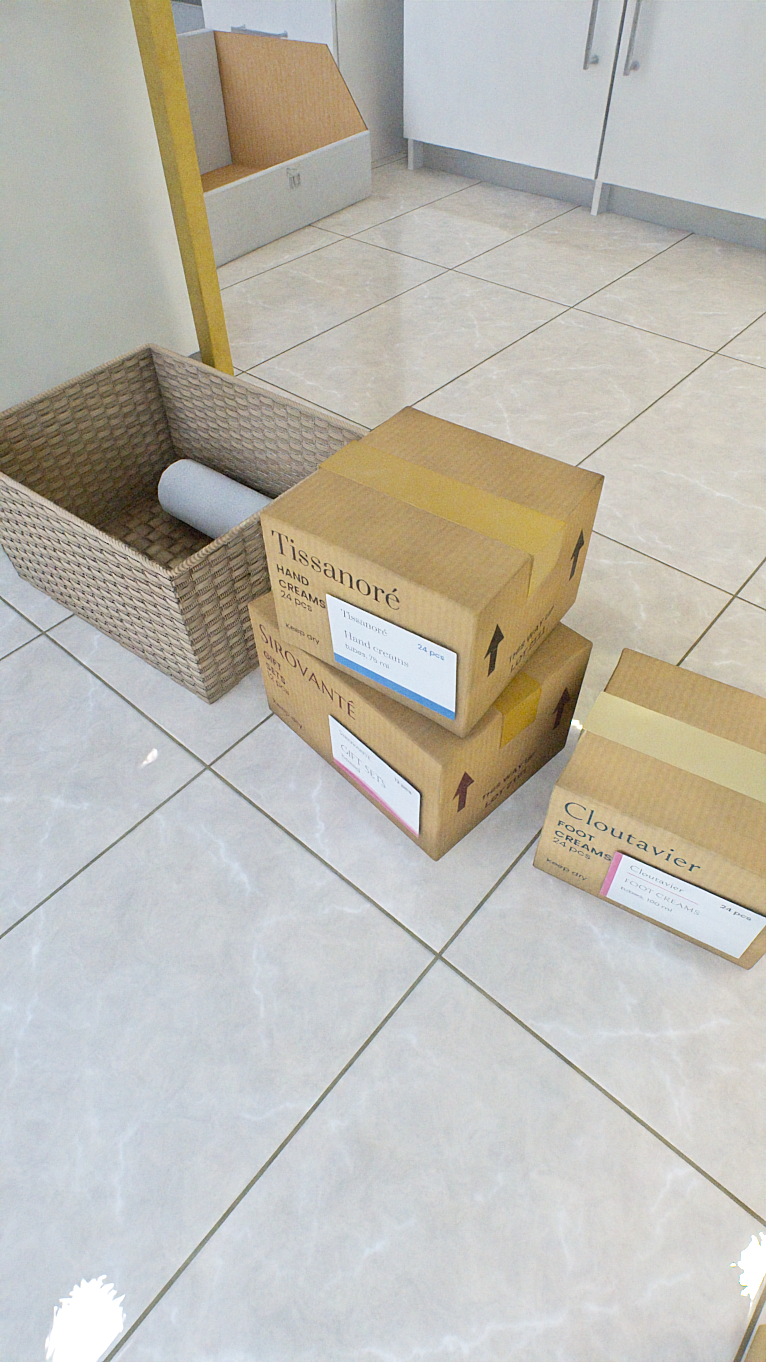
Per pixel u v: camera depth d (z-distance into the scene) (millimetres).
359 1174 552
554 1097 584
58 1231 531
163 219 1112
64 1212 538
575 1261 518
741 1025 618
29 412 899
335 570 567
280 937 668
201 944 664
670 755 622
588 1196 543
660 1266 516
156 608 758
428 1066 599
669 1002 630
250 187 1635
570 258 1680
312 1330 496
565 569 627
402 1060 602
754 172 1577
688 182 1666
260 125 2024
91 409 963
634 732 638
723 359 1365
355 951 659
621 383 1310
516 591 548
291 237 1778
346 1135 568
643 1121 573
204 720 828
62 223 1008
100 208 1035
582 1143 564
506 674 622
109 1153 562
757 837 573
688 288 1570
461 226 1817
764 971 646
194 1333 495
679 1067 597
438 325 1464
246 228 1674
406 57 1914
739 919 595
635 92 1632
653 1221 533
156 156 1059
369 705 635
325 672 665
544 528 562
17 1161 559
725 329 1444
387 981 642
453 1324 497
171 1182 550
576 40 1647
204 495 973
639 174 1721
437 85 1904
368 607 571
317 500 588
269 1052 606
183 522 1057
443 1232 529
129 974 648
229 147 2115
